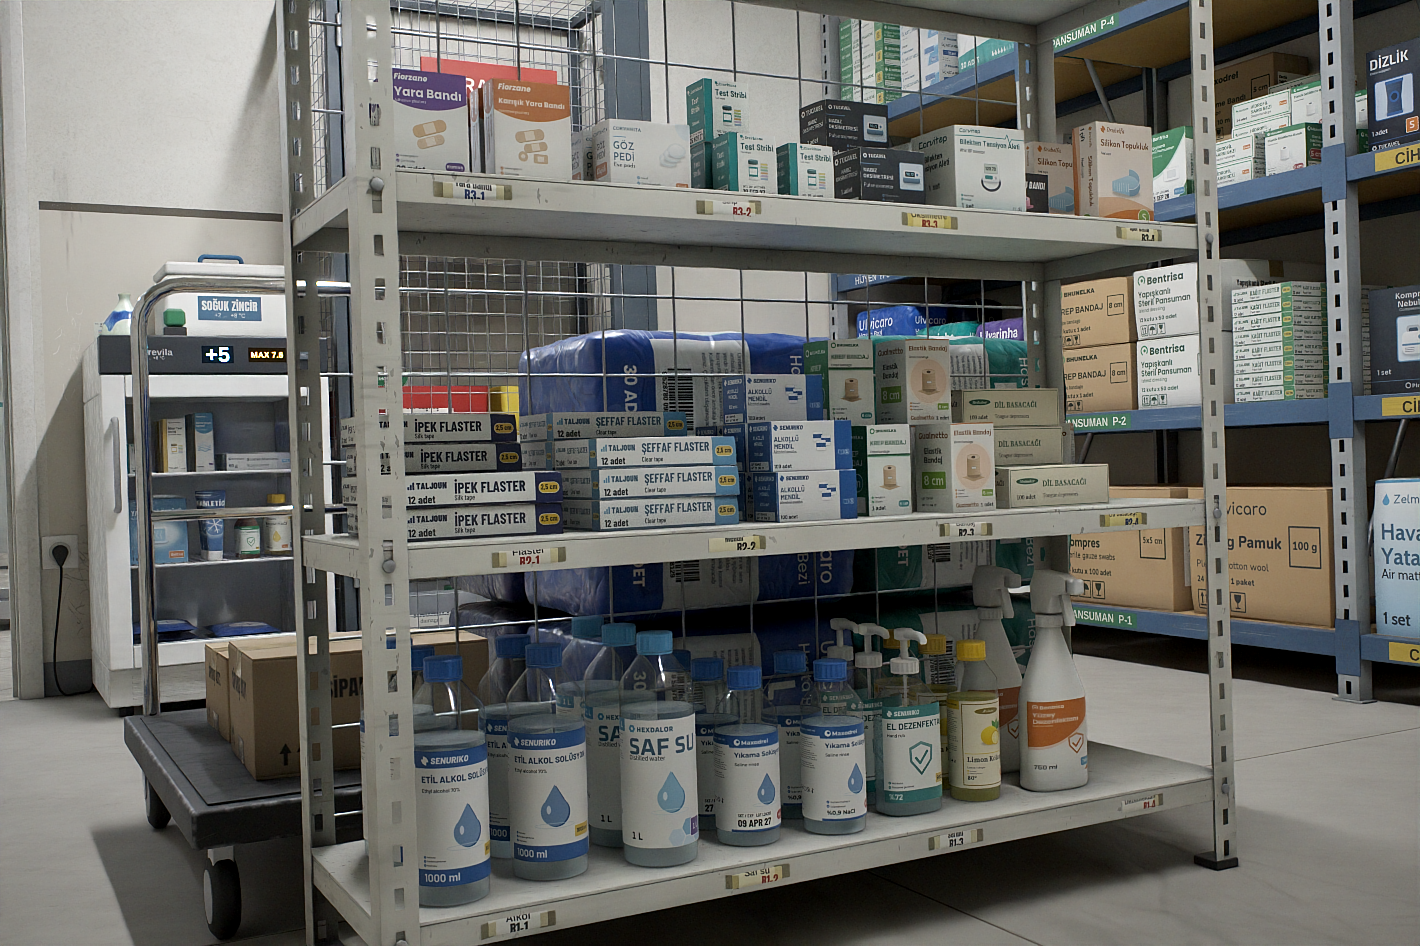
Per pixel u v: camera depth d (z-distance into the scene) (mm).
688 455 1496
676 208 1444
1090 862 1847
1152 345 3422
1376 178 3057
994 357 2097
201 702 3377
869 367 1705
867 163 1613
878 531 1557
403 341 3978
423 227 1616
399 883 1299
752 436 1561
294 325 1548
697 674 1619
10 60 3505
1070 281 4341
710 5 4452
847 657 1773
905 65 4302
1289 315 3063
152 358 3175
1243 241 3710
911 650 2024
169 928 1693
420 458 1491
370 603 1289
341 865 1509
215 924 1618
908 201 1640
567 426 1562
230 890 1614
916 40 4251
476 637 1854
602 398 1799
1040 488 1719
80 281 3587
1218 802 1795
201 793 1654
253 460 3372
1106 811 1710
